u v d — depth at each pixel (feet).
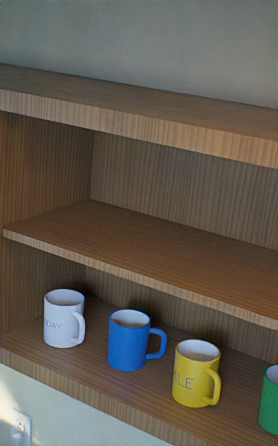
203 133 3.079
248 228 4.201
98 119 3.391
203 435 3.527
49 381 4.040
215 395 3.622
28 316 4.558
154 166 4.484
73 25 4.614
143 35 4.327
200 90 4.192
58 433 5.662
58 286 4.783
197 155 4.283
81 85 4.168
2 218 4.022
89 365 4.100
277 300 3.393
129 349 4.012
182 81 4.247
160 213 4.544
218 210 4.291
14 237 4.028
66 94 3.717
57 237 3.992
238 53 3.997
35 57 4.865
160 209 4.537
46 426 5.726
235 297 3.381
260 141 2.933
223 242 4.176
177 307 4.646
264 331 4.307
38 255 4.485
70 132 4.455
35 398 5.722
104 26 4.476
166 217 4.524
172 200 4.467
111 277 4.914
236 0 3.929
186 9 4.118
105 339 4.435
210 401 3.670
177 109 3.546
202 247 4.053
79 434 5.521
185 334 4.605
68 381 3.949
